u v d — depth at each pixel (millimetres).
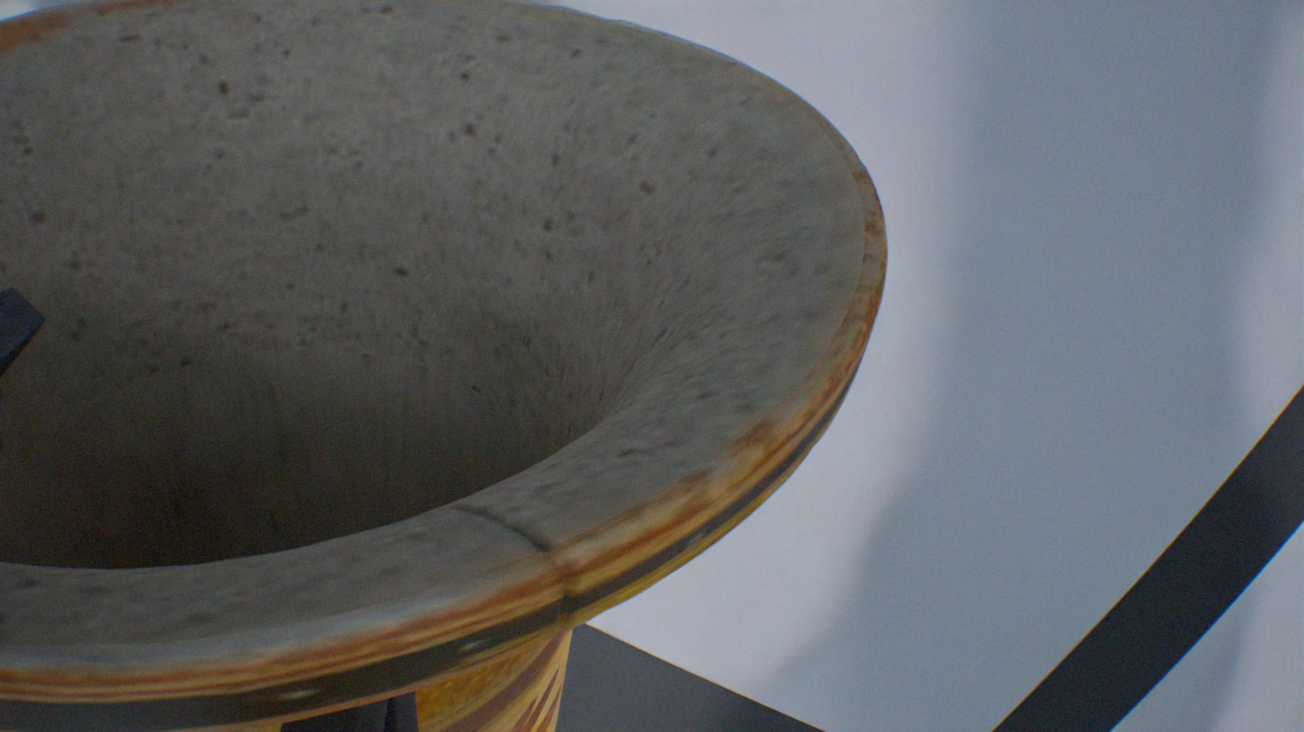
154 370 180
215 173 174
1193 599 278
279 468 202
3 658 59
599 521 76
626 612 253
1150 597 274
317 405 197
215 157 173
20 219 154
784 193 130
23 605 67
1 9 180
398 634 67
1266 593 283
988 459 249
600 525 76
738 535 248
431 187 176
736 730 273
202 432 191
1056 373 242
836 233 117
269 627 65
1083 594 270
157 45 171
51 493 165
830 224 119
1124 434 251
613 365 140
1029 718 286
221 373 188
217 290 181
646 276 141
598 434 96
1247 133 223
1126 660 283
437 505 203
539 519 79
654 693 264
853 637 265
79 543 173
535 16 179
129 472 182
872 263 109
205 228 176
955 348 235
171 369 182
